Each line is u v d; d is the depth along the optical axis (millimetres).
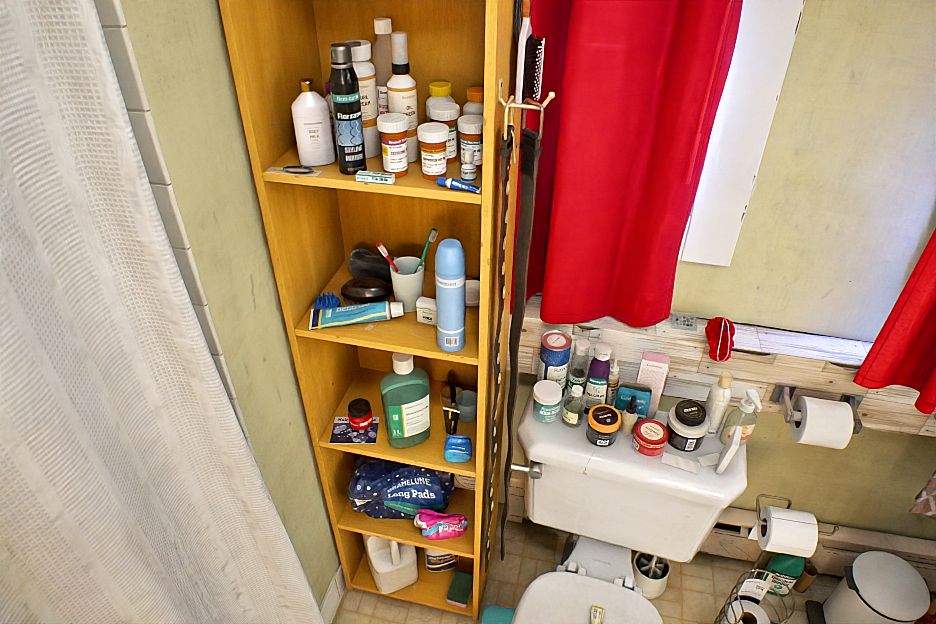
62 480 767
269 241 1100
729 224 1301
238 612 1324
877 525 1752
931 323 1240
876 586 1539
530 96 983
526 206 974
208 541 1177
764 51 1088
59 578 806
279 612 1425
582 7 1027
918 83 1068
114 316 871
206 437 1070
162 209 875
